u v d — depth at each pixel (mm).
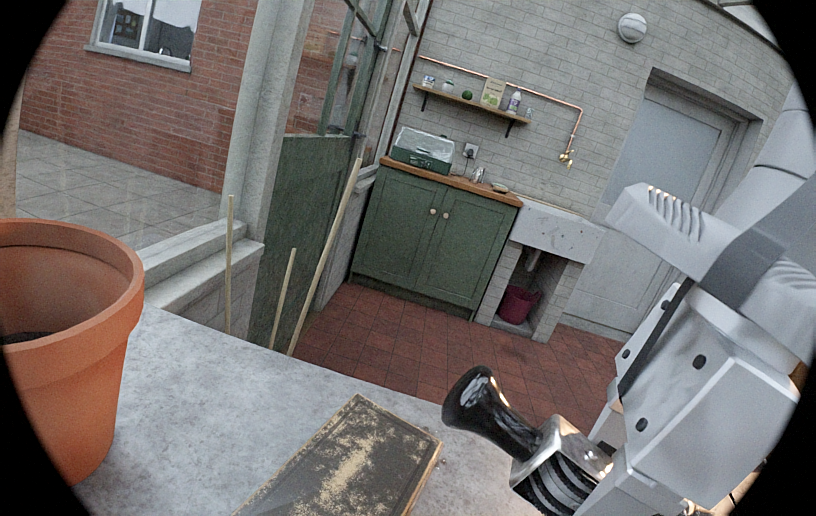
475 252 2320
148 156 3425
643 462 124
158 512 168
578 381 2154
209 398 253
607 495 146
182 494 183
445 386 1764
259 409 260
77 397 140
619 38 2306
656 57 2310
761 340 116
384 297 2458
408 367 1821
